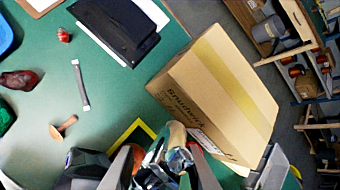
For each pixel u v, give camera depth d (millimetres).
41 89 304
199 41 335
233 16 1908
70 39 347
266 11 2025
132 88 395
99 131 343
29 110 288
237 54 391
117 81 381
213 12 1744
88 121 336
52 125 303
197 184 88
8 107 270
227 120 333
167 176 88
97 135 340
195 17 1597
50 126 281
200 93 312
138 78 407
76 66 338
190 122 382
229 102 345
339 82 1951
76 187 134
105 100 361
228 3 1703
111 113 362
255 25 1800
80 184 136
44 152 287
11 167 252
